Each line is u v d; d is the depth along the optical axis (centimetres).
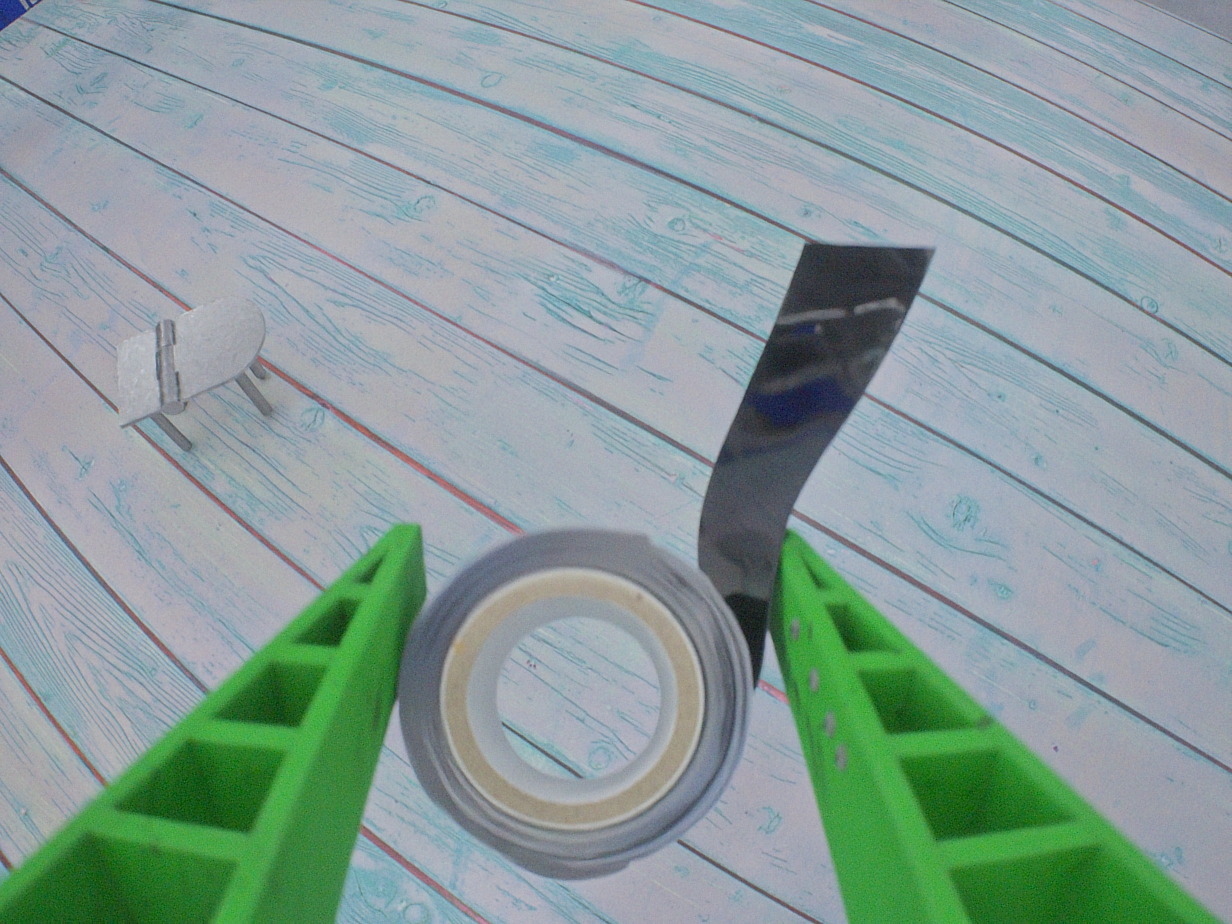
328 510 36.3
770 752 30.8
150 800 6.3
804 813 29.6
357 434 38.0
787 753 30.7
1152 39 50.3
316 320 41.2
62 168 49.8
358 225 44.0
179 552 35.8
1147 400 36.6
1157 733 29.5
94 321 42.6
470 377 39.0
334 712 7.5
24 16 62.5
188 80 52.7
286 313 41.5
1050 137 45.0
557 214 43.3
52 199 48.3
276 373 39.9
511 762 11.0
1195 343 37.9
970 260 40.7
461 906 28.6
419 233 43.4
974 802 7.4
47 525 36.8
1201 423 35.8
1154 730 29.6
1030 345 38.3
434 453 37.3
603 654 32.9
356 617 9.2
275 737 7.1
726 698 10.0
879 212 42.4
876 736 7.3
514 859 9.8
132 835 5.6
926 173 43.6
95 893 5.6
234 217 45.2
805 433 12.1
